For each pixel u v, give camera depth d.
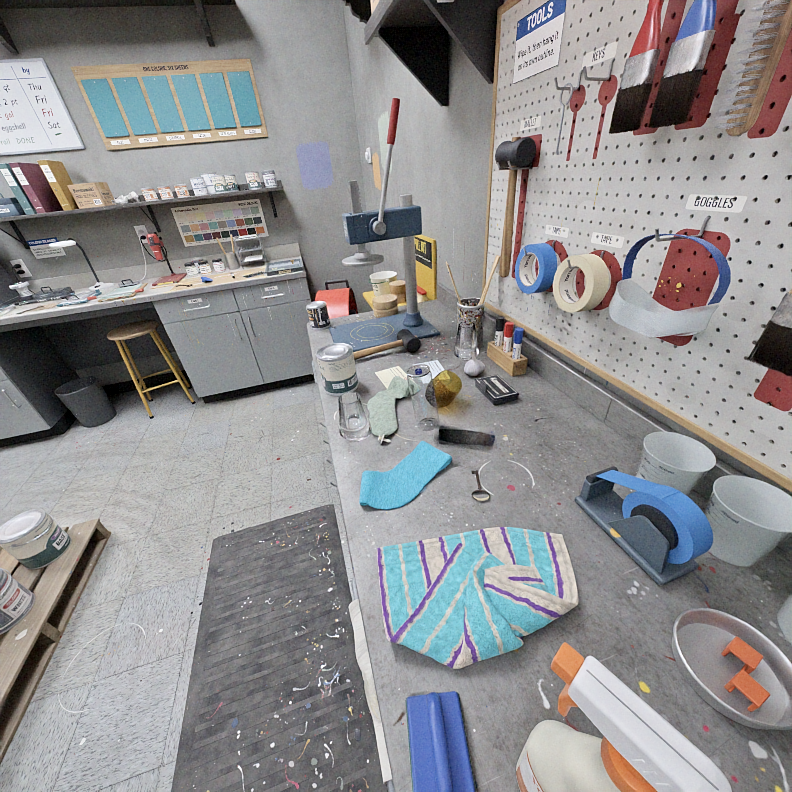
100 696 1.179
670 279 0.587
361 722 1.054
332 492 1.846
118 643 1.315
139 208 2.408
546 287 0.833
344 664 1.183
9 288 2.323
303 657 1.210
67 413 2.636
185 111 2.208
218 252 2.672
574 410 0.858
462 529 0.608
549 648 0.451
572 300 0.750
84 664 1.266
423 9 0.969
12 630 1.274
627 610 0.479
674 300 0.588
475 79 1.027
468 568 0.540
